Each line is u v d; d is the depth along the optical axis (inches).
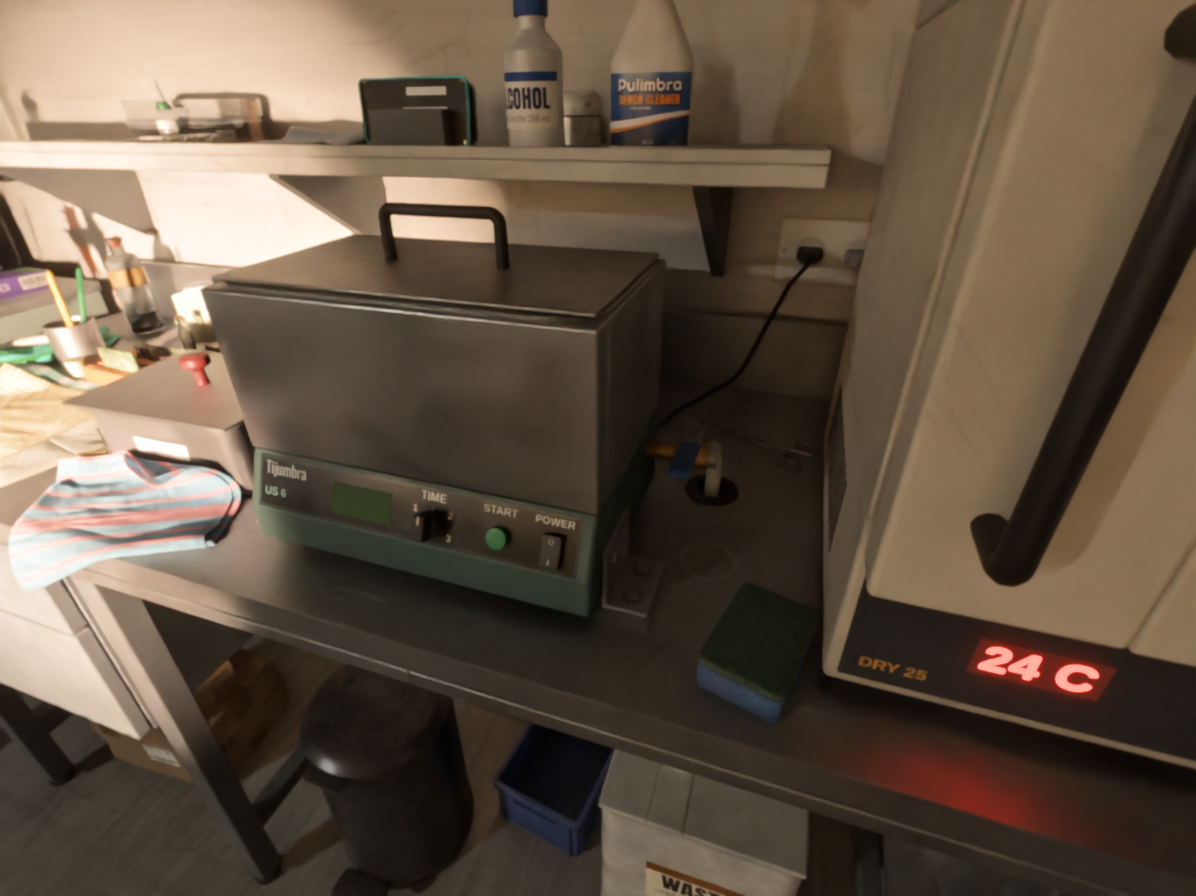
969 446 10.86
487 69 32.85
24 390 36.18
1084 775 15.18
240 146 27.93
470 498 19.37
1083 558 11.16
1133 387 9.57
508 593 19.88
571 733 18.26
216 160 28.75
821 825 46.08
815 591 20.92
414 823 39.56
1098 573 11.20
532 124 23.88
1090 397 8.27
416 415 18.55
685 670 18.12
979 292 9.64
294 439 21.03
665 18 21.36
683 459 20.70
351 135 32.65
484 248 22.15
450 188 36.92
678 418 32.29
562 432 17.01
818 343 32.71
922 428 11.02
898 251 15.91
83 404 25.92
